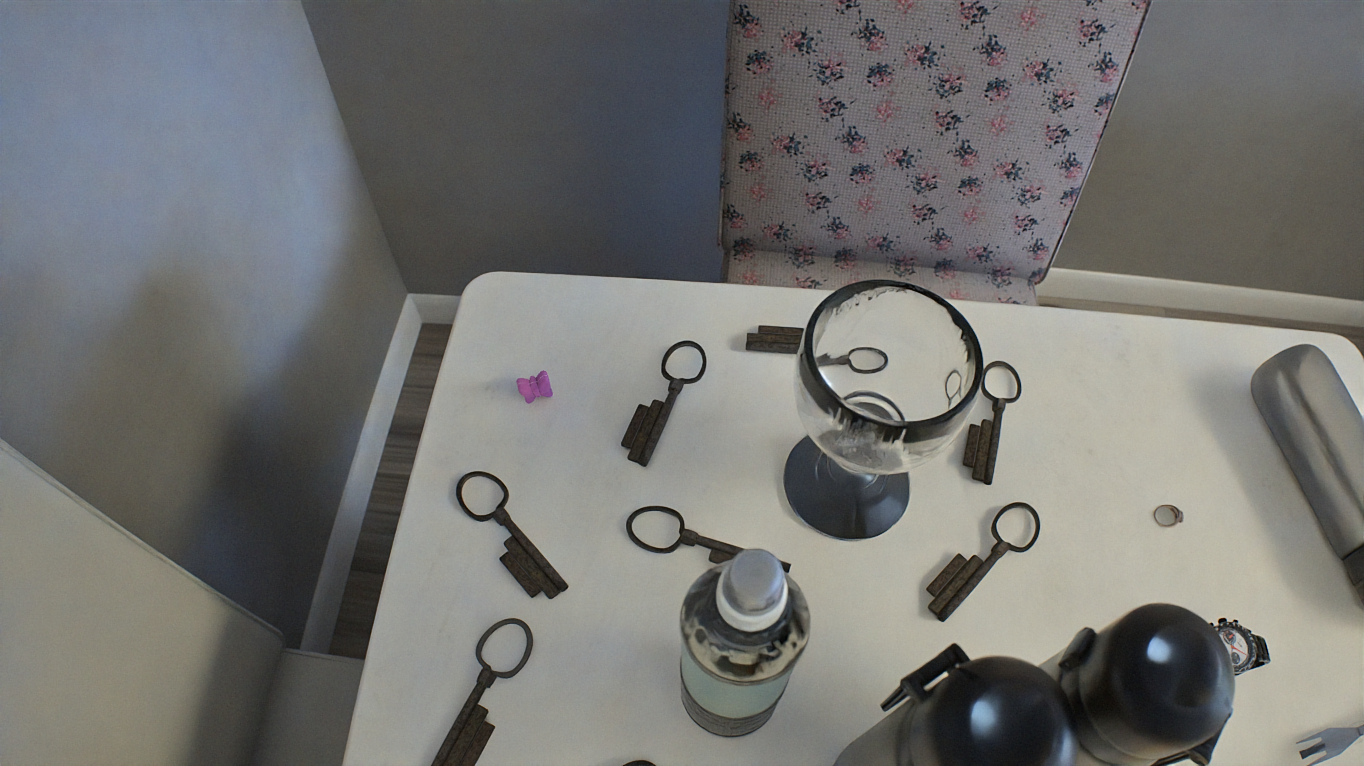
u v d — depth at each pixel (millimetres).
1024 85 899
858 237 1099
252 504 1032
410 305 1573
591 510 584
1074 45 854
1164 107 1296
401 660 515
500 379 647
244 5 904
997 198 1024
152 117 763
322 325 1222
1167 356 676
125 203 737
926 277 1116
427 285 1558
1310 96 1226
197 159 856
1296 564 560
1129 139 1363
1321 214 1447
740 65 927
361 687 503
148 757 582
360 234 1337
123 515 760
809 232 1103
